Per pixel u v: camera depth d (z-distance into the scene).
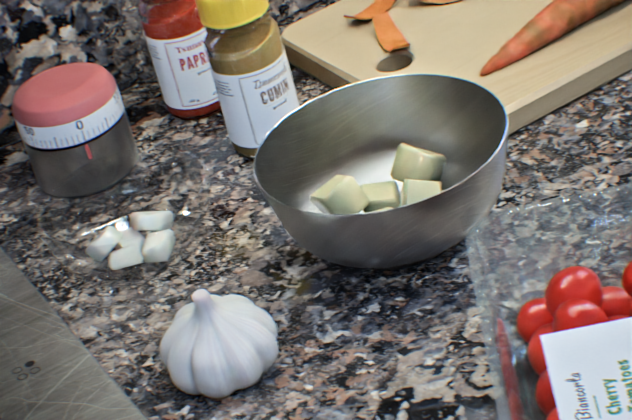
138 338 0.877
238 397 0.819
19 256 0.968
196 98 1.042
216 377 0.805
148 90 1.101
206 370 0.804
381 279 0.873
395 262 0.842
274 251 0.916
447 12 1.059
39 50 1.062
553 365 0.689
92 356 0.864
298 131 0.915
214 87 1.043
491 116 0.887
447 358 0.809
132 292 0.913
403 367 0.810
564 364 0.688
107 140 0.994
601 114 0.957
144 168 1.019
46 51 1.065
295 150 0.913
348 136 0.929
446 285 0.857
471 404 0.778
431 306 0.845
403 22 1.061
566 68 0.971
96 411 0.824
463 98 0.904
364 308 0.856
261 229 0.936
